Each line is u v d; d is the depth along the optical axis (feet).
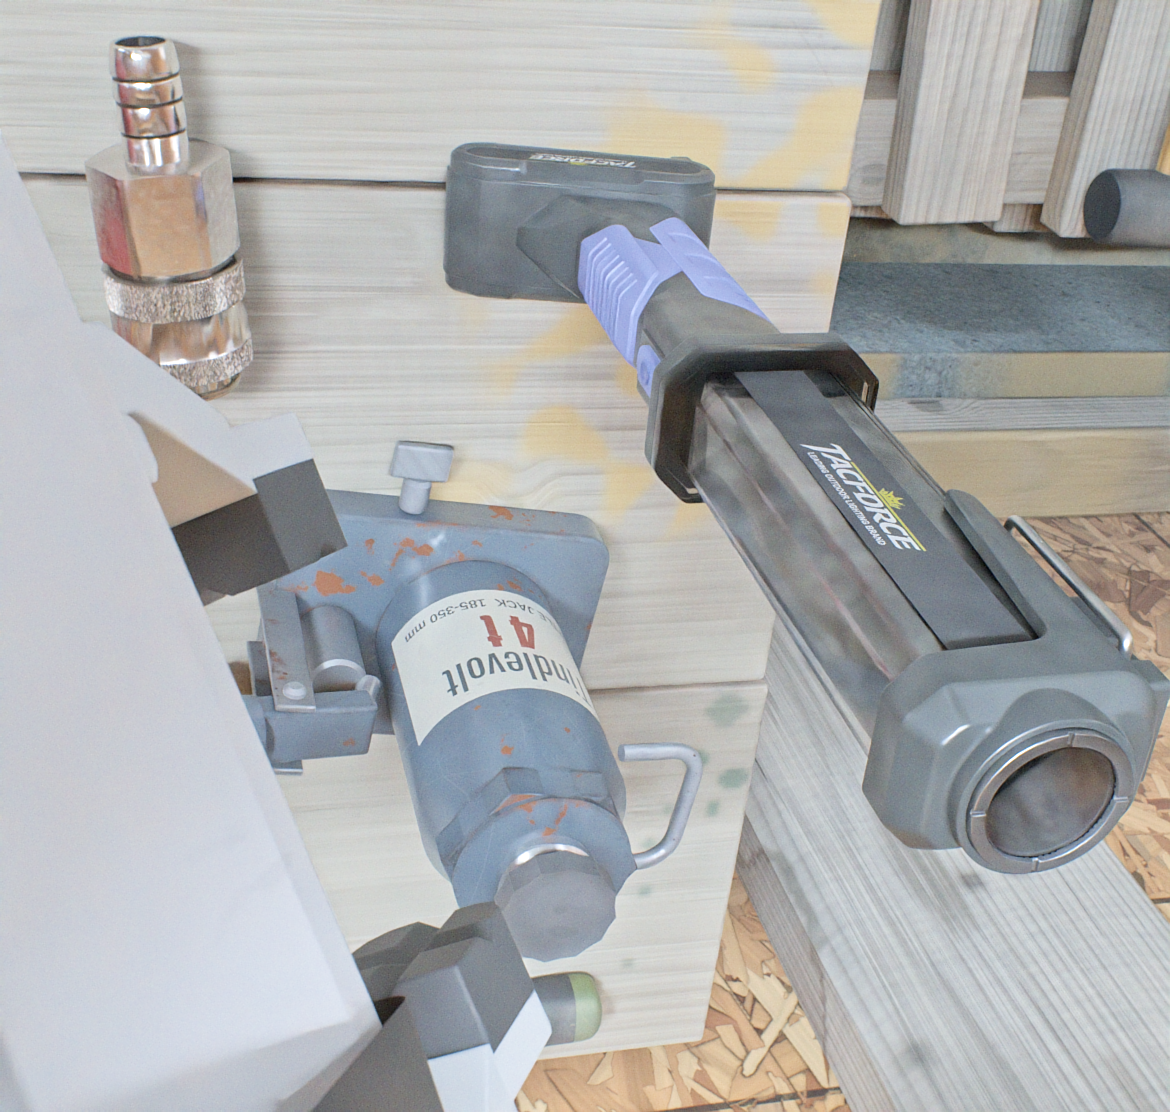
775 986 3.023
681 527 2.255
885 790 1.068
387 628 2.090
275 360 1.990
